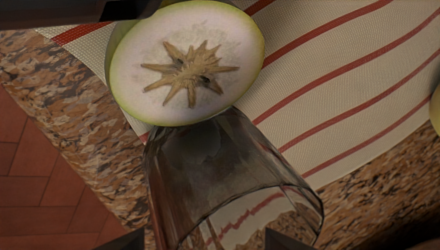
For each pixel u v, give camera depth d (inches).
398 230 19.43
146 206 12.78
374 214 18.01
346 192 16.49
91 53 9.83
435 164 18.10
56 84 9.96
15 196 55.80
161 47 8.46
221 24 8.58
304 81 12.95
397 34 13.57
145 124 11.33
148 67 8.64
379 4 12.62
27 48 9.33
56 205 58.96
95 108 10.63
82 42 9.67
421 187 18.51
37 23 3.94
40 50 9.46
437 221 20.53
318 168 15.09
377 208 17.88
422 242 18.80
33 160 54.45
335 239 17.70
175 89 9.13
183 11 8.17
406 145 16.63
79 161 11.29
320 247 17.53
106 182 11.83
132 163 11.85
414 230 20.03
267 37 11.68
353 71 13.59
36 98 9.96
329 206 16.47
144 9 4.18
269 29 11.58
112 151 11.41
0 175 53.60
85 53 9.78
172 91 9.15
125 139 11.40
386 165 16.71
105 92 10.54
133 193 12.35
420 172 17.92
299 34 12.06
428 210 19.68
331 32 12.49
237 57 9.14
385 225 18.78
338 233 17.58
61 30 9.39
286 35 11.90
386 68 14.13
